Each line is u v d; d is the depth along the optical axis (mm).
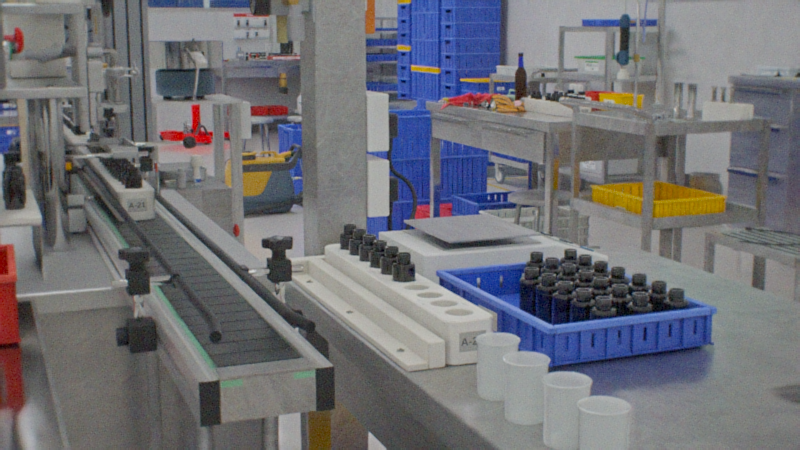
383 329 1304
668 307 1247
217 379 1001
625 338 1208
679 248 4277
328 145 1620
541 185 7920
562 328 1168
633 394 1096
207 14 11718
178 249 1563
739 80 5440
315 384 1037
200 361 1054
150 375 1480
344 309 1395
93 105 1877
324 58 1596
